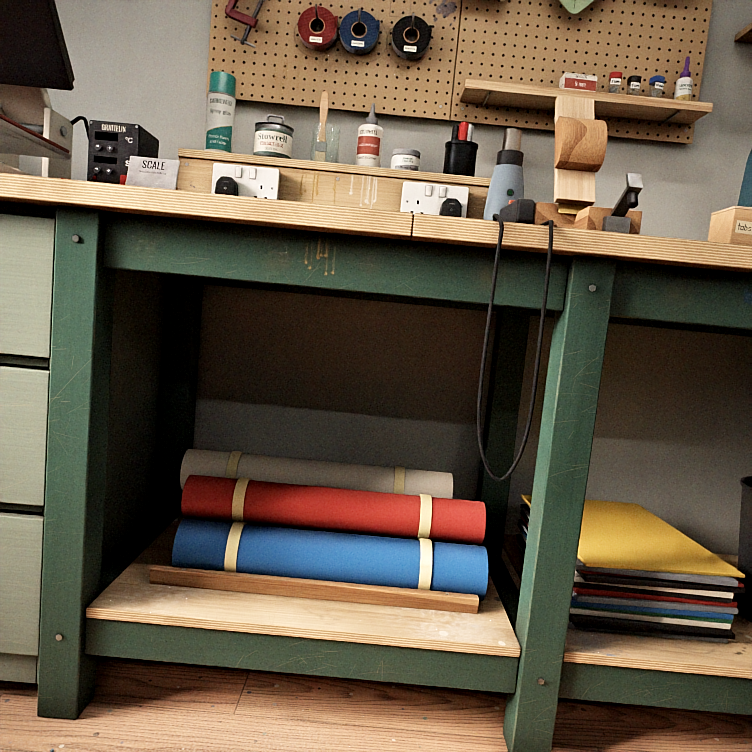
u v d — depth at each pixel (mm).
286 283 981
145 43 1529
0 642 1041
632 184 943
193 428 1575
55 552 1014
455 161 1425
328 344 1606
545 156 1554
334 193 1370
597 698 1054
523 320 1483
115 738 1013
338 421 1628
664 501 1647
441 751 1056
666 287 980
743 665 1051
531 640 1027
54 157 1255
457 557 1169
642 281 979
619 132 1520
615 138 1549
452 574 1154
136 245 976
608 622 1107
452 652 1046
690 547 1238
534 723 1043
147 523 1508
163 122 1548
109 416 1230
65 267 965
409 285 981
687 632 1117
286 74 1509
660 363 1608
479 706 1191
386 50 1502
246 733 1054
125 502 1355
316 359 1610
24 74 1230
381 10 1492
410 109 1516
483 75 1507
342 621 1071
